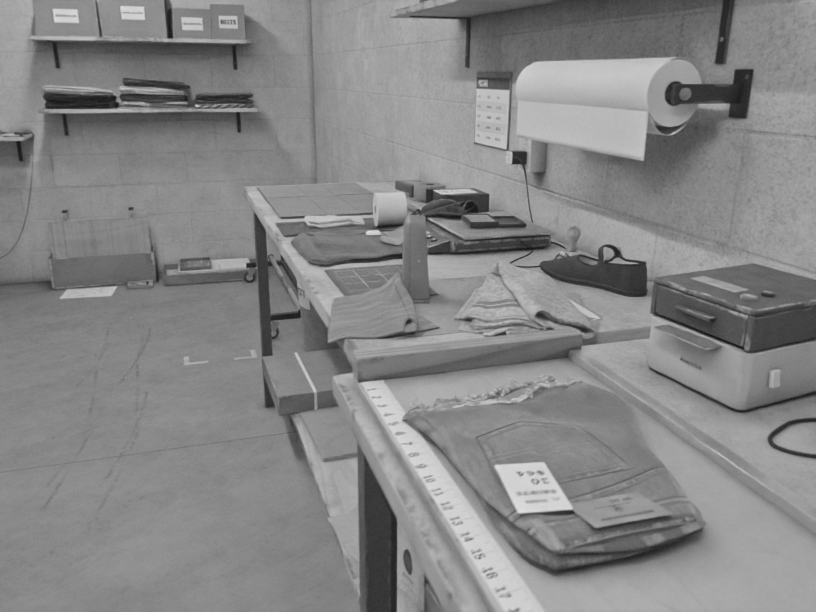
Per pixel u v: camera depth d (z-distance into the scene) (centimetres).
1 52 426.8
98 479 242.7
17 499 231.1
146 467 250.2
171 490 236.5
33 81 436.2
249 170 489.9
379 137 341.5
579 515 63.9
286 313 369.9
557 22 178.6
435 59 261.6
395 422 85.5
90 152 457.1
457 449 75.8
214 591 190.6
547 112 153.9
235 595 189.2
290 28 471.0
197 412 290.9
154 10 416.7
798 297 91.9
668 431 83.8
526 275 131.6
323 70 450.1
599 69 135.5
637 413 88.2
